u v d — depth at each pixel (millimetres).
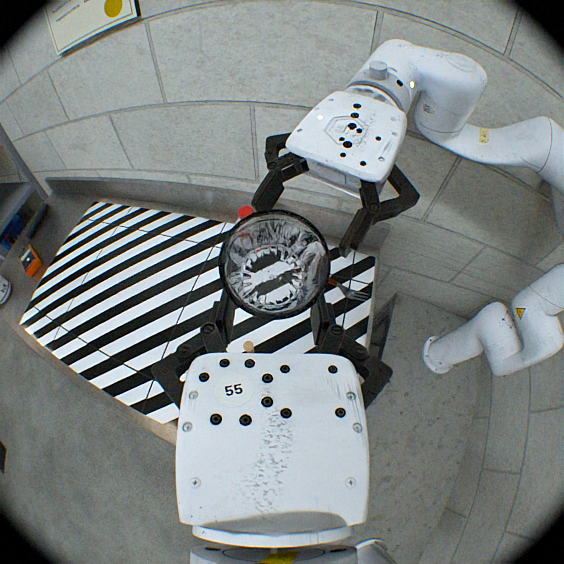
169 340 497
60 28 191
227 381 122
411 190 195
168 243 622
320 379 126
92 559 568
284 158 223
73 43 240
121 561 629
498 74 190
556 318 281
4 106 363
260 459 89
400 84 187
